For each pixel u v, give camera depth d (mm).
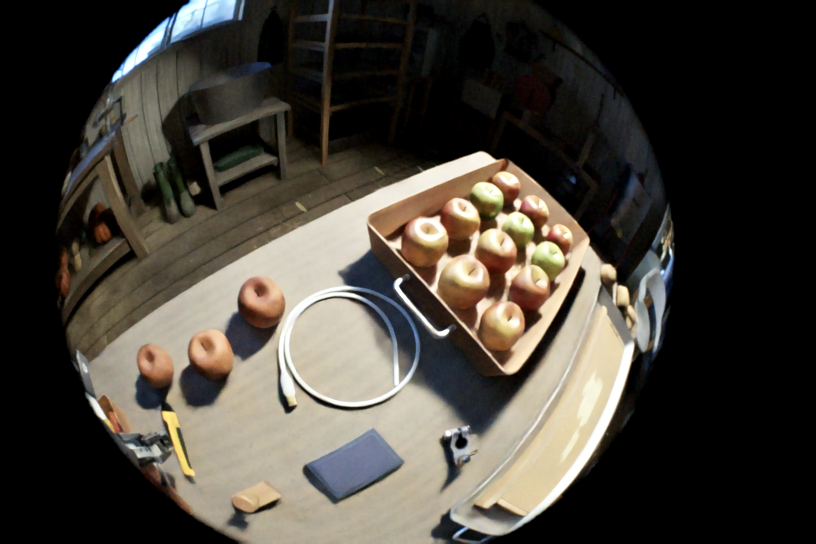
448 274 368
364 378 329
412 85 1845
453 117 2366
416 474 248
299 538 154
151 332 313
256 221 1534
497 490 196
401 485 237
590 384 283
